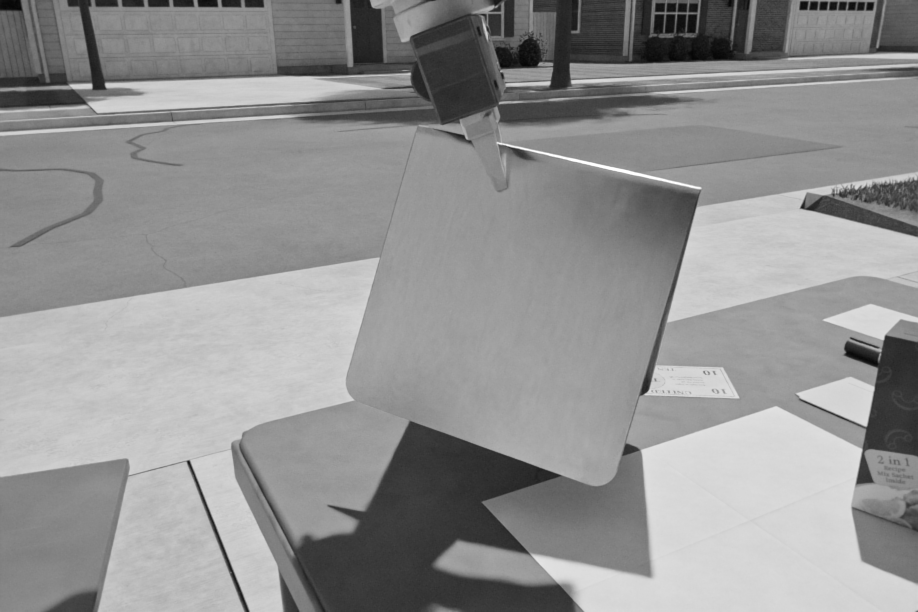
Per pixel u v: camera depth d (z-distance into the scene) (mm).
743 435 609
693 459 576
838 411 642
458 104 444
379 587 447
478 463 575
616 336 476
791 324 839
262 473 565
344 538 491
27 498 611
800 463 569
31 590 509
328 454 590
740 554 471
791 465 566
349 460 581
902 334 471
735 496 529
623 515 510
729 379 708
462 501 528
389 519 510
